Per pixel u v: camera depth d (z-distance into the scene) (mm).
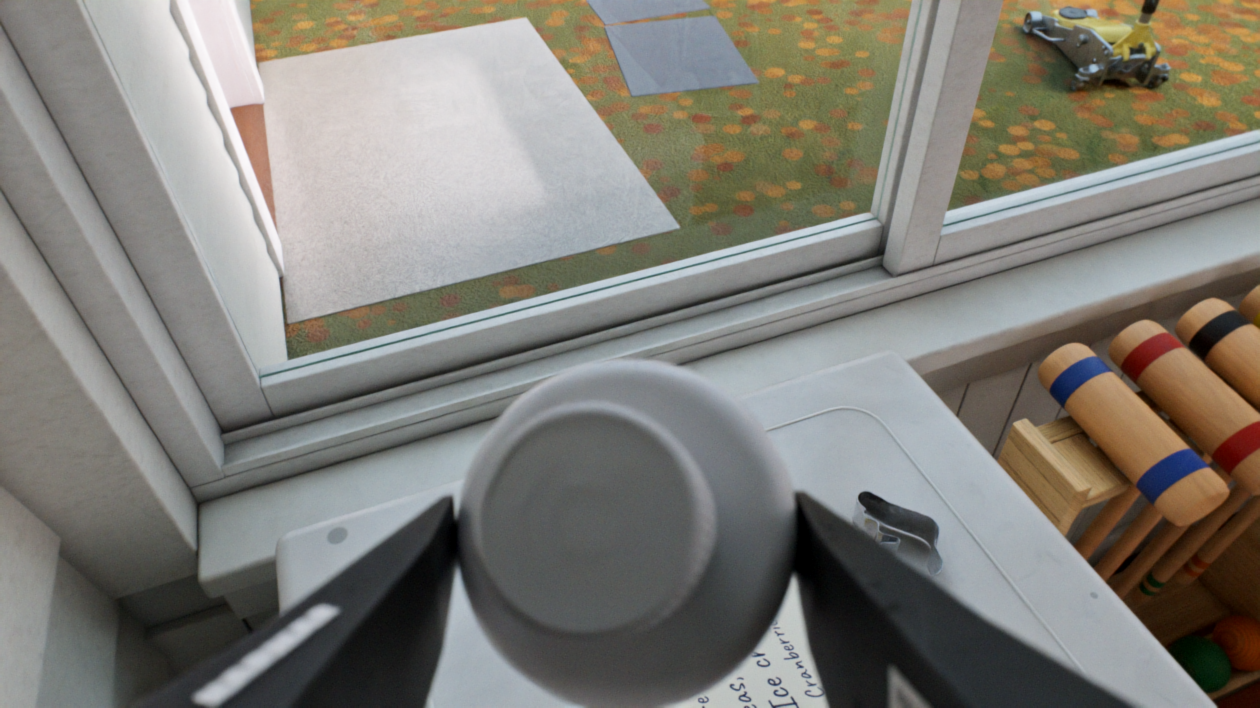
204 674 79
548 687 114
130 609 728
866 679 96
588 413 99
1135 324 867
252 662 80
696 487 95
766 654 519
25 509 600
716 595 113
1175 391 821
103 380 594
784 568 114
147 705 74
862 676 97
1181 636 1360
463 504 122
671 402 121
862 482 615
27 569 578
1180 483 739
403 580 99
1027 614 535
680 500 95
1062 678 78
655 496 95
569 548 95
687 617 113
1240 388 854
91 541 643
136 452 619
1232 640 1275
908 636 85
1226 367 861
